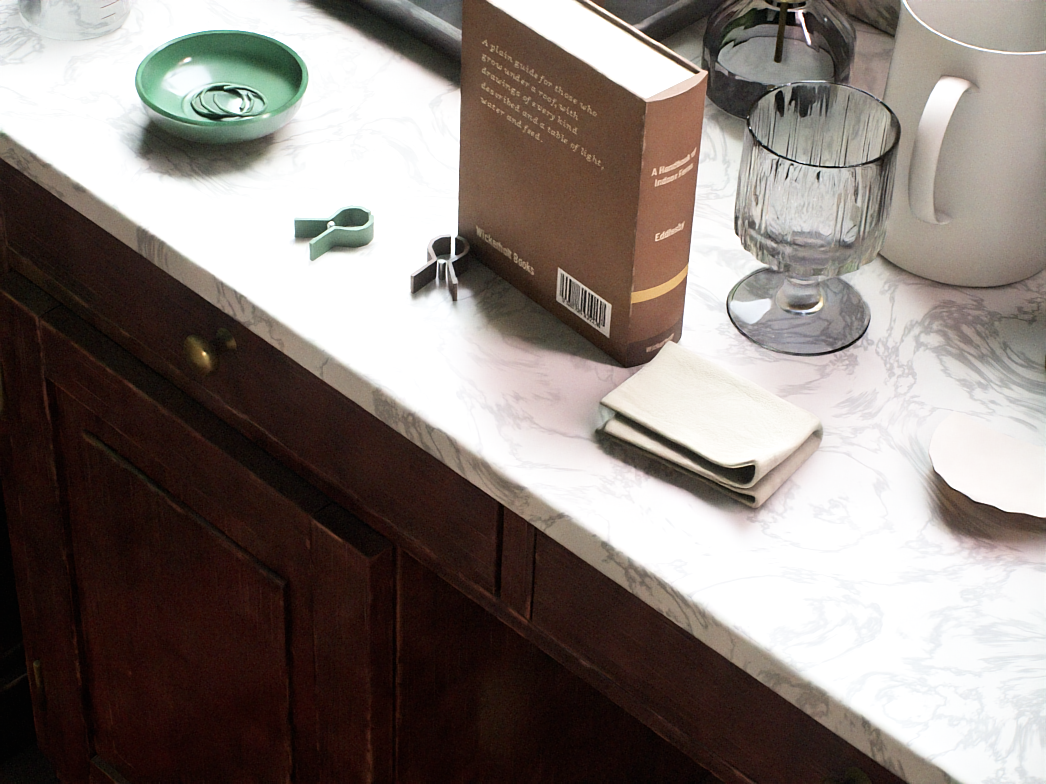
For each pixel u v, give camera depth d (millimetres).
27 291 1586
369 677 1476
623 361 1294
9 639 2062
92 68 1491
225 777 1688
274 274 1345
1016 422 1274
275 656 1553
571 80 1227
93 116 1453
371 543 1423
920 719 1117
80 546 1695
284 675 1557
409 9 1499
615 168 1229
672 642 1264
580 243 1279
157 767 1761
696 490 1226
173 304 1469
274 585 1511
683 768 1870
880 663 1142
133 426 1543
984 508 1224
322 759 1568
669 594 1180
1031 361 1312
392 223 1384
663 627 1264
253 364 1434
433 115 1466
